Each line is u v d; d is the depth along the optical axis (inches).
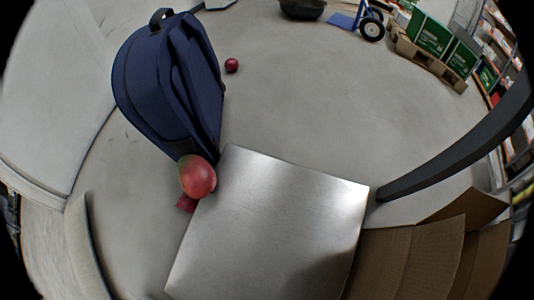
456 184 17.43
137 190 20.46
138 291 13.01
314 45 34.55
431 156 20.67
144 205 19.44
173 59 10.65
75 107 18.34
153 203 19.63
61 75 12.43
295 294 12.01
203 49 15.38
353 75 29.47
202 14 50.34
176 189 20.59
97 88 22.62
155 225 18.20
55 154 14.76
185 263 13.60
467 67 20.58
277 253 14.20
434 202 17.03
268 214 16.06
